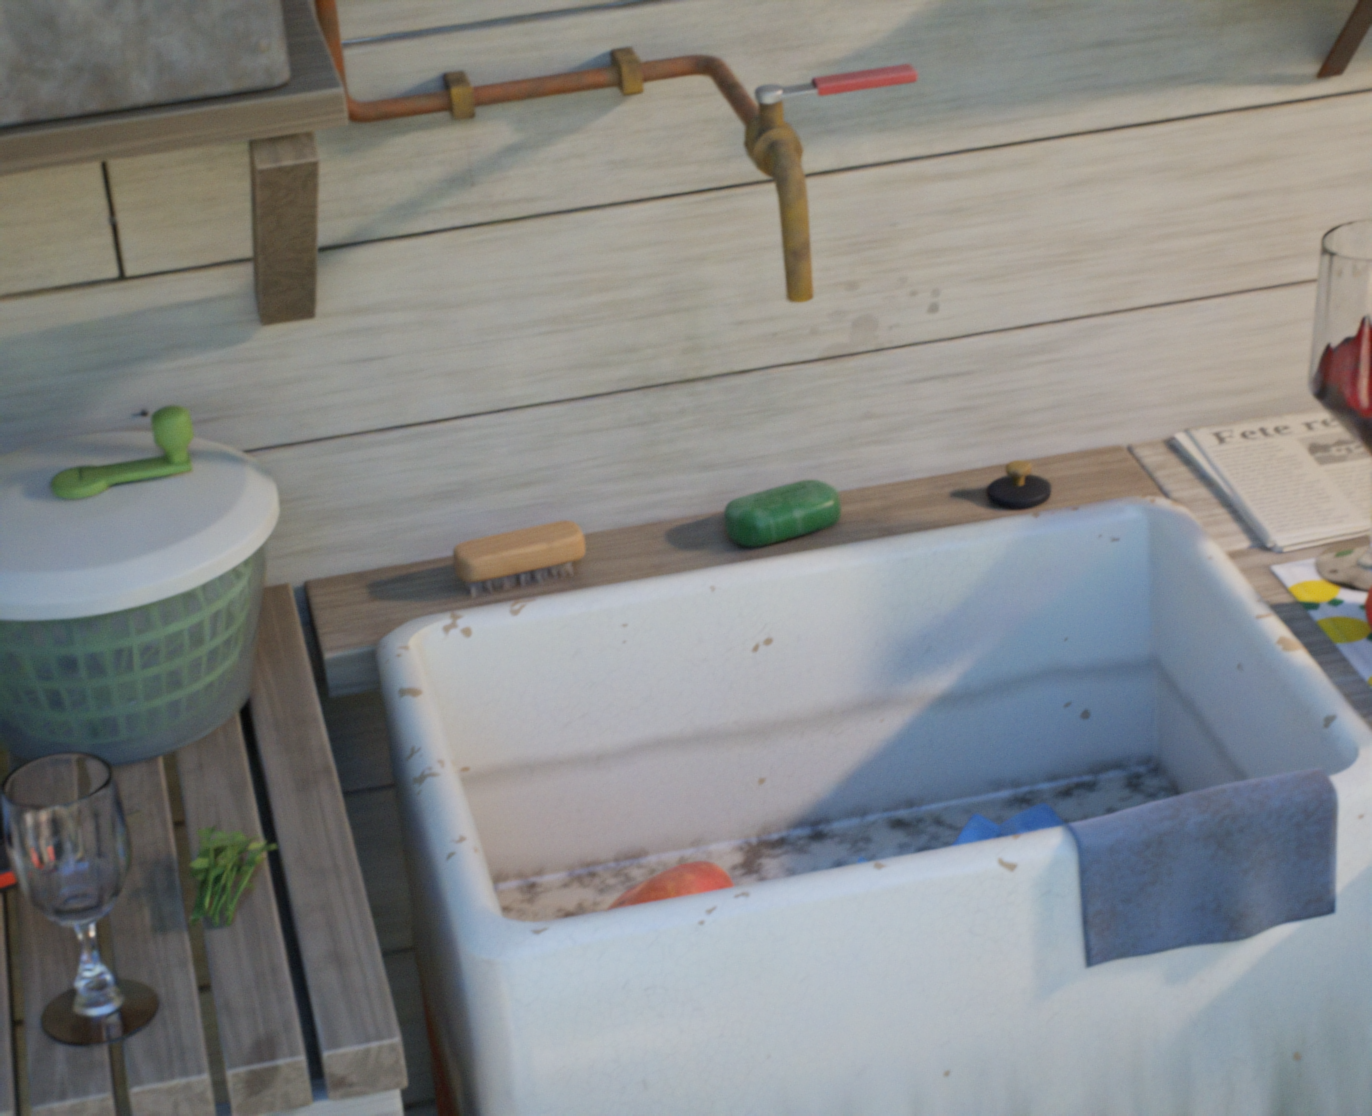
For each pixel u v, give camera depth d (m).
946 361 2.585
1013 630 2.502
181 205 2.404
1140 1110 2.174
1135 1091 2.166
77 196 2.386
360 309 2.467
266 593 2.525
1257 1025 2.166
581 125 2.443
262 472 2.348
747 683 2.472
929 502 2.575
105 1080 1.975
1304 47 2.540
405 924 2.688
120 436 2.398
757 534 2.512
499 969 2.030
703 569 2.447
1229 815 2.092
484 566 2.475
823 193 2.507
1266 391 2.656
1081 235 2.567
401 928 2.688
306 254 2.294
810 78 2.466
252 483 2.319
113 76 2.068
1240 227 2.593
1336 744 2.173
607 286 2.501
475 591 2.487
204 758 2.308
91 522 2.260
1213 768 2.437
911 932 2.079
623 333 2.519
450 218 2.451
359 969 2.059
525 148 2.441
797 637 2.465
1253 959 2.143
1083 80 2.513
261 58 2.083
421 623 2.406
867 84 2.235
